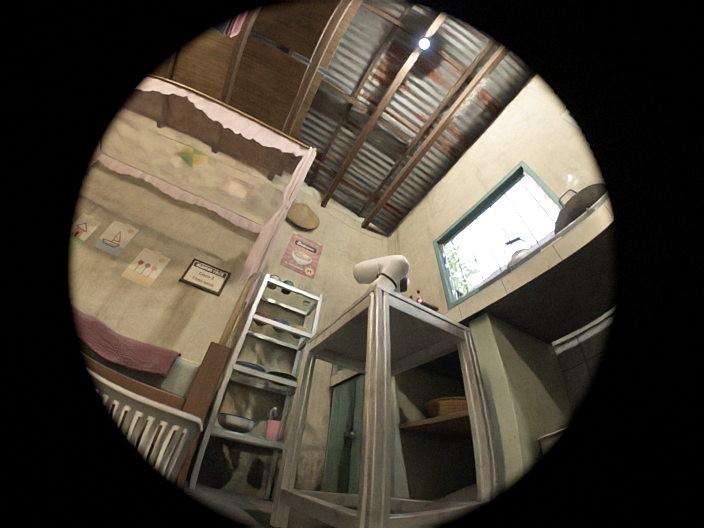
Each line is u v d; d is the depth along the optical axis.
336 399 1.572
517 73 1.828
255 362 1.566
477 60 1.836
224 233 2.032
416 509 0.575
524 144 1.653
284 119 2.339
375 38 1.941
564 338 0.983
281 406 1.485
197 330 1.495
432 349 0.826
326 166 2.841
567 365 0.925
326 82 2.189
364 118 2.458
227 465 1.156
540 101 1.591
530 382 0.748
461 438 1.148
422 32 1.820
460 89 2.087
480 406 0.585
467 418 0.800
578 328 0.895
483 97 2.081
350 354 0.968
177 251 1.724
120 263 1.455
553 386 0.819
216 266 1.822
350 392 1.453
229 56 1.918
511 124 1.857
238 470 1.167
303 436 1.439
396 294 0.659
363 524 0.322
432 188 2.719
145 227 1.690
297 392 0.815
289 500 0.537
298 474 1.293
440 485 0.943
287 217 2.542
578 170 1.173
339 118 2.515
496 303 0.820
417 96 2.215
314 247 2.478
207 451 1.151
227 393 1.376
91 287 1.271
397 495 0.843
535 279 0.712
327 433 1.517
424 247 2.396
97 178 1.660
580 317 0.837
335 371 1.804
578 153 1.188
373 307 0.604
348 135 2.608
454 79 2.028
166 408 0.264
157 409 0.263
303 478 1.292
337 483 1.157
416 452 0.994
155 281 1.523
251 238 2.146
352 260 2.659
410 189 2.909
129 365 0.521
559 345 0.997
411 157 2.649
